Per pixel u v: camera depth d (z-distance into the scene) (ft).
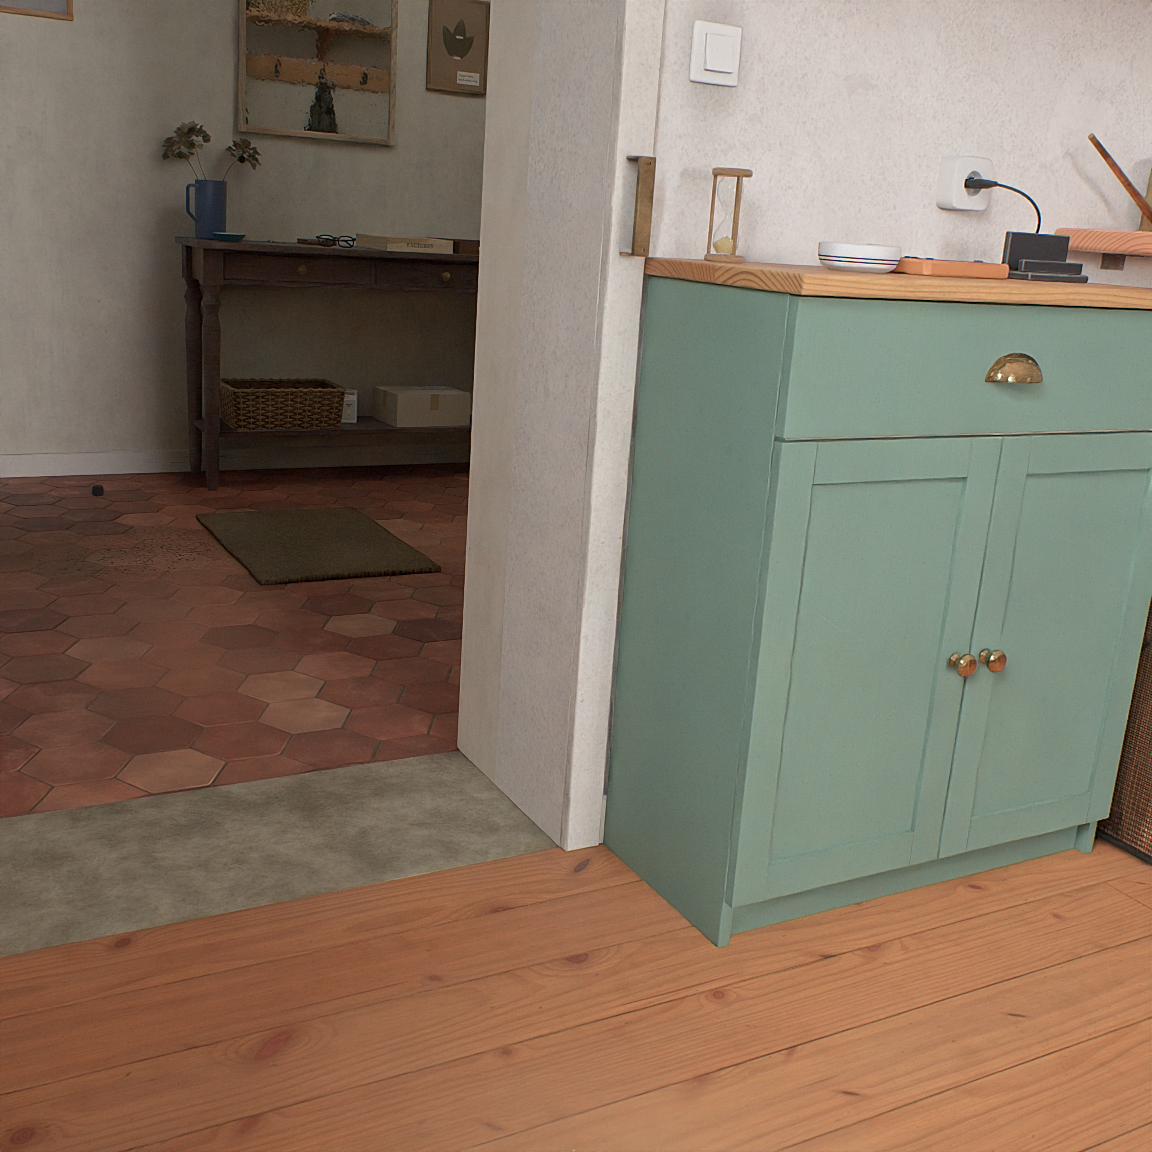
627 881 6.310
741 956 5.725
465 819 6.840
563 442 6.267
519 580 6.815
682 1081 4.869
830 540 5.404
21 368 13.841
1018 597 6.066
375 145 15.029
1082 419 5.913
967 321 5.412
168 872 6.103
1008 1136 4.680
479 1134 4.508
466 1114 4.603
